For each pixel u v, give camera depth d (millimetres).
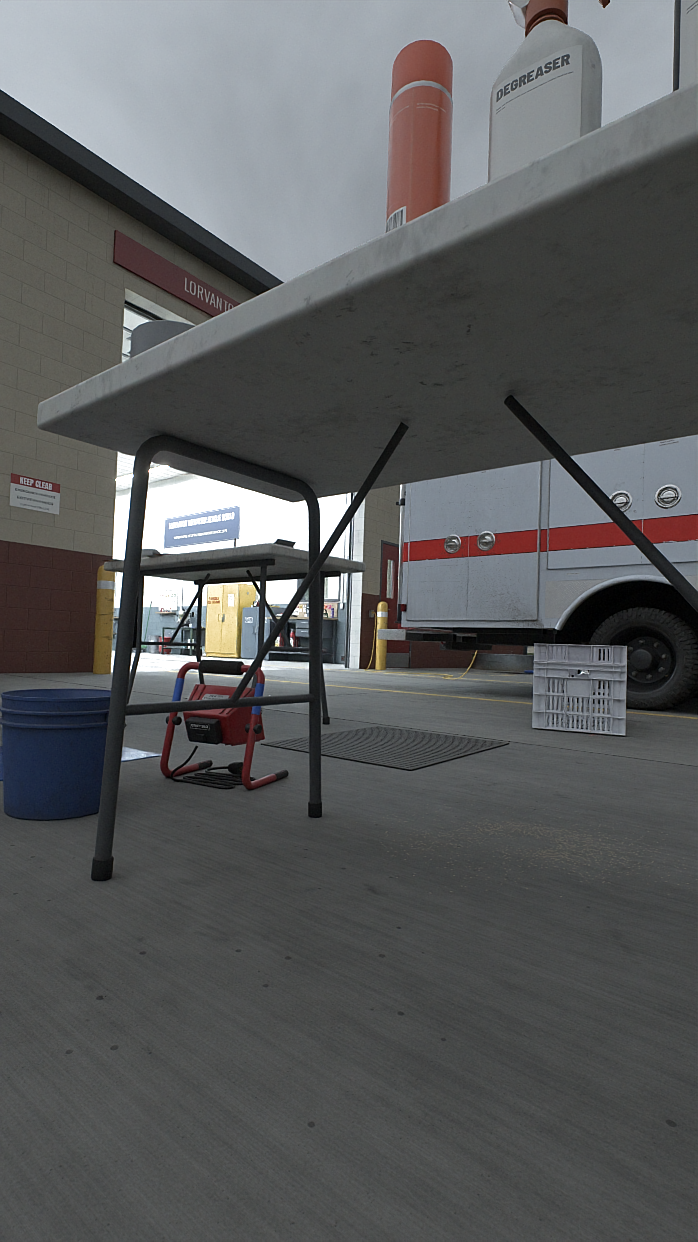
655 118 411
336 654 12162
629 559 4061
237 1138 444
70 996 612
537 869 1017
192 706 1032
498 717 3325
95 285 6261
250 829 1180
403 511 5303
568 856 1087
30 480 5775
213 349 706
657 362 694
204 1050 539
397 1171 421
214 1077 506
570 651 2825
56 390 5961
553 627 4378
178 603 15550
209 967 676
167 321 815
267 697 1172
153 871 950
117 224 6444
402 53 623
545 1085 510
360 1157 432
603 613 4832
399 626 5424
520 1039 569
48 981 638
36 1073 503
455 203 507
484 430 927
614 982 674
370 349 686
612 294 566
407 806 1392
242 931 763
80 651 6172
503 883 950
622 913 855
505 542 4624
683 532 3865
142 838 1105
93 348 6250
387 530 10303
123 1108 469
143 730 2408
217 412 891
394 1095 492
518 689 5859
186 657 12892
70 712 1192
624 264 522
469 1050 551
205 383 792
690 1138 459
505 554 4620
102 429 981
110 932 748
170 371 763
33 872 929
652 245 496
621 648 2738
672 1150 447
